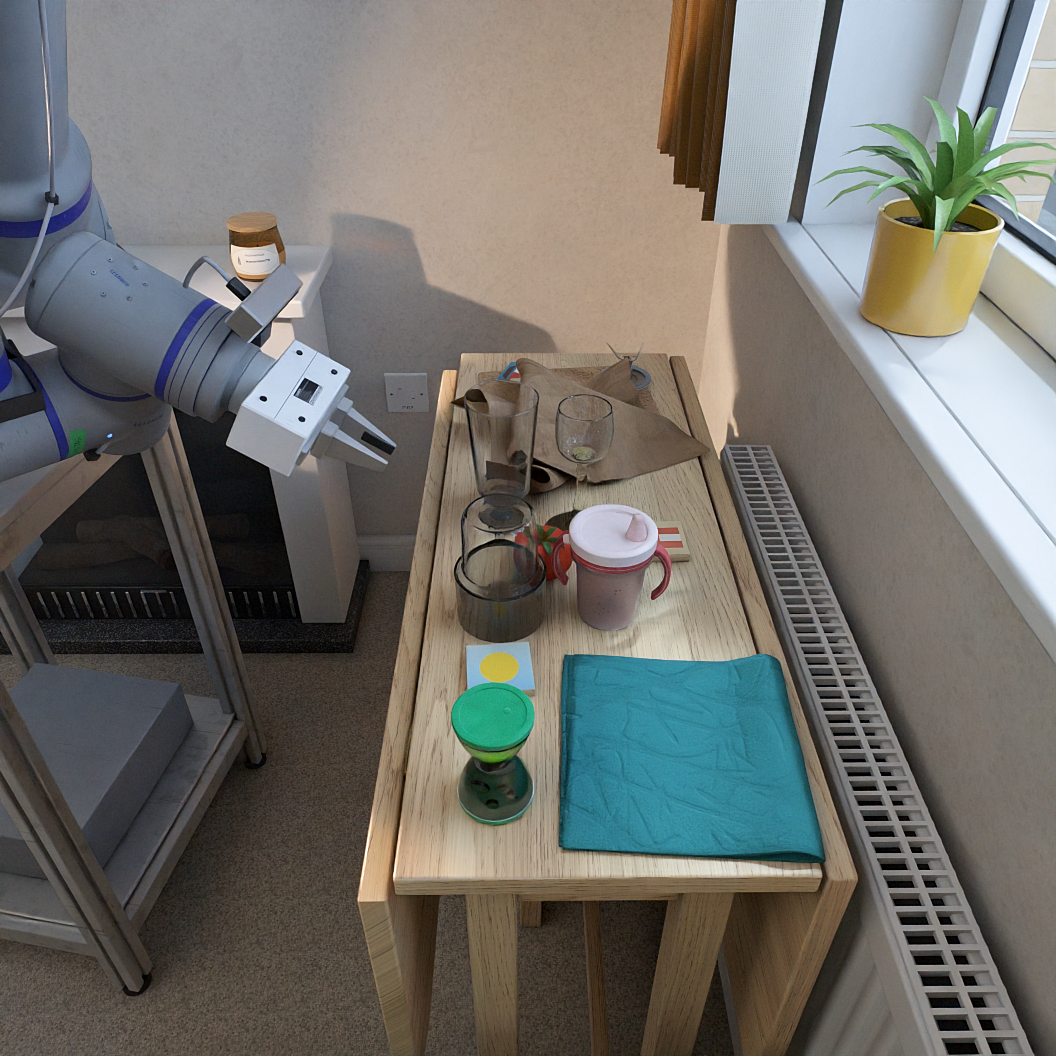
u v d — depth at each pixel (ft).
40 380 2.519
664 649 2.533
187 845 4.699
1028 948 1.980
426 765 2.199
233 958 4.210
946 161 2.462
